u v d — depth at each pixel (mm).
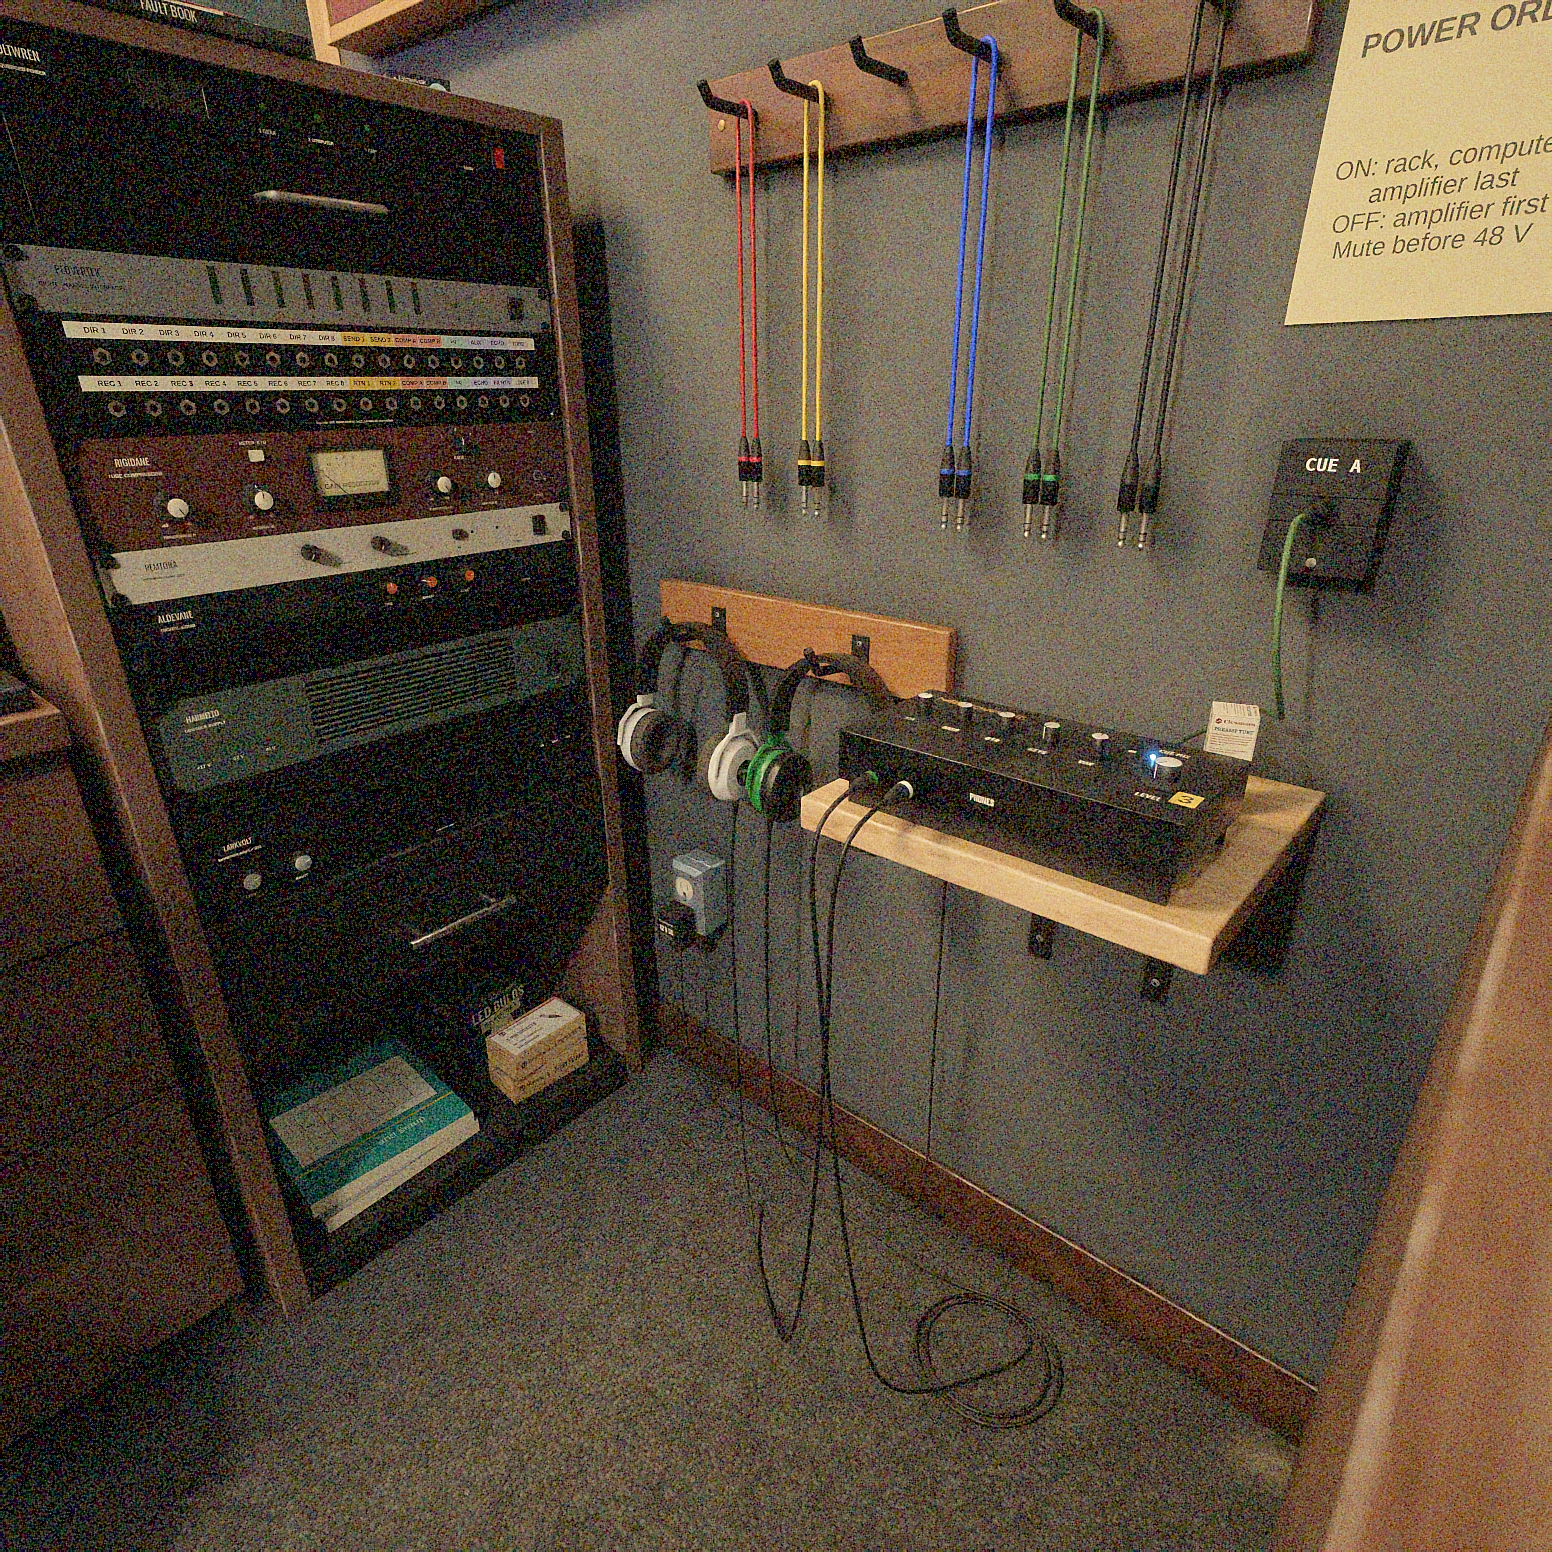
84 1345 946
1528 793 361
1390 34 589
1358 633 700
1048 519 794
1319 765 746
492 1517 902
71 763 917
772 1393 1006
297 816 951
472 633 1049
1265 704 758
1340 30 605
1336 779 741
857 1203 1234
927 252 827
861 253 869
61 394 726
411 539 967
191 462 802
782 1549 875
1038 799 615
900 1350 1049
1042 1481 927
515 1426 978
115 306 737
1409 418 642
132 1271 963
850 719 1053
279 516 865
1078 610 837
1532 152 564
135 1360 991
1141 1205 997
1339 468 638
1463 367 615
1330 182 629
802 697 1091
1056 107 713
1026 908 634
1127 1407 992
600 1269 1147
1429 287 612
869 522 954
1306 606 717
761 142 880
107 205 718
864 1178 1272
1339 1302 881
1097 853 599
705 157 949
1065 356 744
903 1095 1190
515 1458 949
